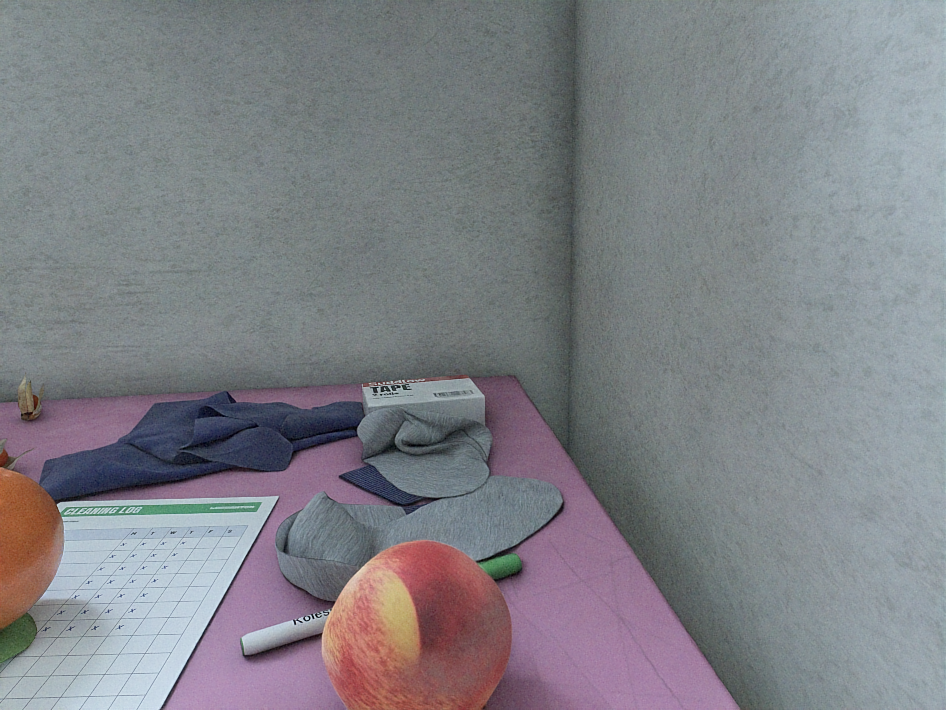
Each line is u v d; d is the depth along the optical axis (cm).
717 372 41.0
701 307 42.7
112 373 69.7
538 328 73.9
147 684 29.0
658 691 28.3
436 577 24.6
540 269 72.3
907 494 26.2
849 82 28.3
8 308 66.9
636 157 52.3
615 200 57.6
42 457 54.2
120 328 68.7
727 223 38.9
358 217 68.8
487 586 25.6
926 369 24.9
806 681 33.4
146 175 65.4
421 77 66.2
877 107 26.7
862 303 28.1
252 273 68.9
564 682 28.9
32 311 67.3
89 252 66.5
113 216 66.0
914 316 25.4
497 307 72.8
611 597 34.7
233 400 62.4
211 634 32.5
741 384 38.3
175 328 69.3
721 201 39.5
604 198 60.4
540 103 68.1
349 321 71.3
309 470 50.7
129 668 30.0
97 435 58.8
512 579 36.4
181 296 68.6
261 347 70.9
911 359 25.6
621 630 32.1
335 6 63.7
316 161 66.9
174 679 29.3
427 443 51.3
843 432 29.7
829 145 29.7
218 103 64.6
